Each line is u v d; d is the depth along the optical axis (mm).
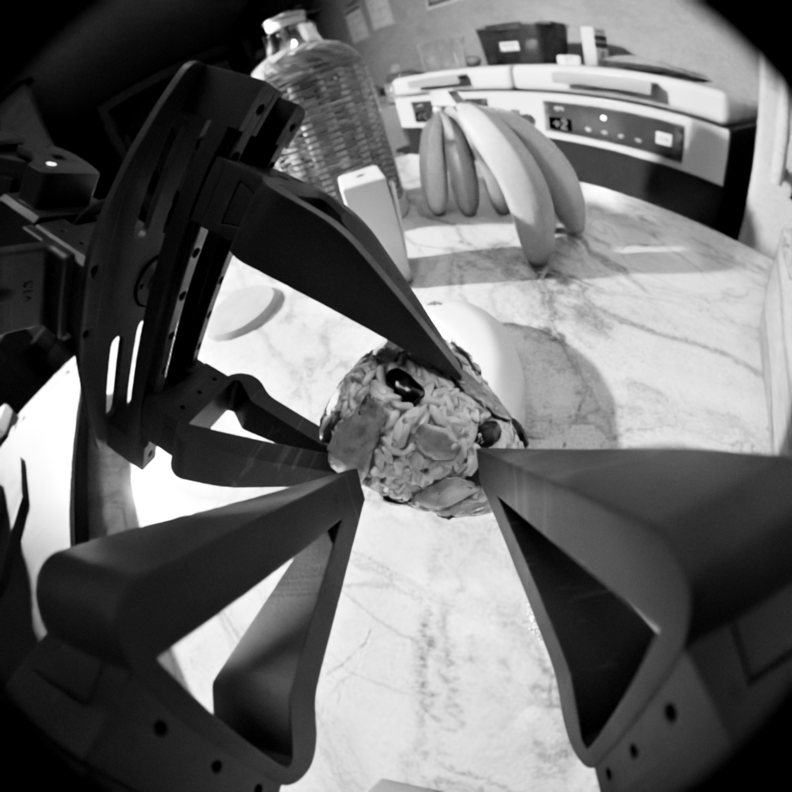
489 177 346
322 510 72
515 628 140
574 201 286
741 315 213
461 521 182
